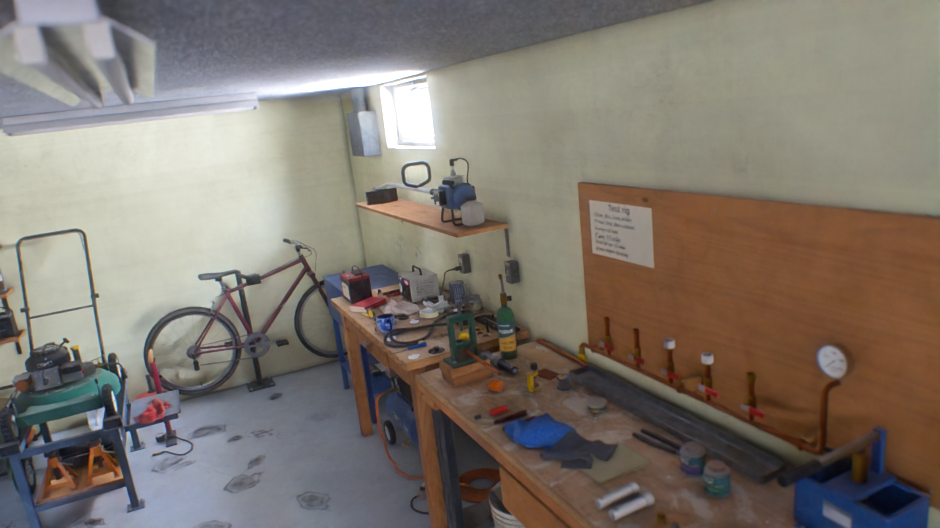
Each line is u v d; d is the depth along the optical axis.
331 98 5.150
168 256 4.838
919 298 1.398
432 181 3.815
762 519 1.619
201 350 4.720
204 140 4.806
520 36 2.188
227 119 4.848
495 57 2.869
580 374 2.578
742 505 1.682
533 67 2.614
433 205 3.878
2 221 4.346
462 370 2.596
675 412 2.172
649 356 2.290
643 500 1.709
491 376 2.658
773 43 1.617
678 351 2.146
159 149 4.686
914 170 1.374
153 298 4.843
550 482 1.883
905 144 1.379
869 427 1.569
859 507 1.424
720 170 1.857
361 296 3.855
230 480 3.810
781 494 1.706
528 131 2.749
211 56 1.753
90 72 1.383
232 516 3.448
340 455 3.963
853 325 1.555
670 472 1.864
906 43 1.334
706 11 1.784
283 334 5.315
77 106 3.060
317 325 5.099
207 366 5.098
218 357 5.123
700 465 1.819
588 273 2.526
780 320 1.748
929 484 1.459
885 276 1.458
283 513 3.427
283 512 3.436
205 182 4.859
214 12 1.125
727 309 1.913
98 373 3.779
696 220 1.953
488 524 2.845
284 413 4.629
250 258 5.097
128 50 1.041
